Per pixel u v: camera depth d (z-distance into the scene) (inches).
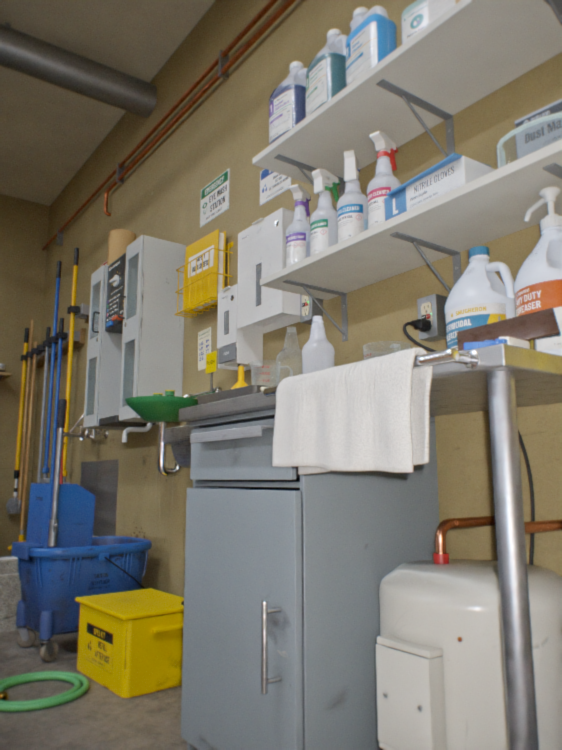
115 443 131.73
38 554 94.51
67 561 95.79
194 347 106.41
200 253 102.39
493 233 56.90
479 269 51.03
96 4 114.38
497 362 33.89
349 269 66.59
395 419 35.26
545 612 40.54
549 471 51.67
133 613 80.44
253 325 88.09
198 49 117.40
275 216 81.42
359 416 37.83
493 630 39.97
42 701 74.74
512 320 40.89
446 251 60.94
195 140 114.43
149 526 113.89
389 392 36.03
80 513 100.35
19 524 179.98
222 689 54.49
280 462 43.87
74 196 176.34
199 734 56.86
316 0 86.74
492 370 34.74
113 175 147.12
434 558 49.95
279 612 48.95
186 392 107.17
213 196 106.14
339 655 49.06
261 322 87.37
